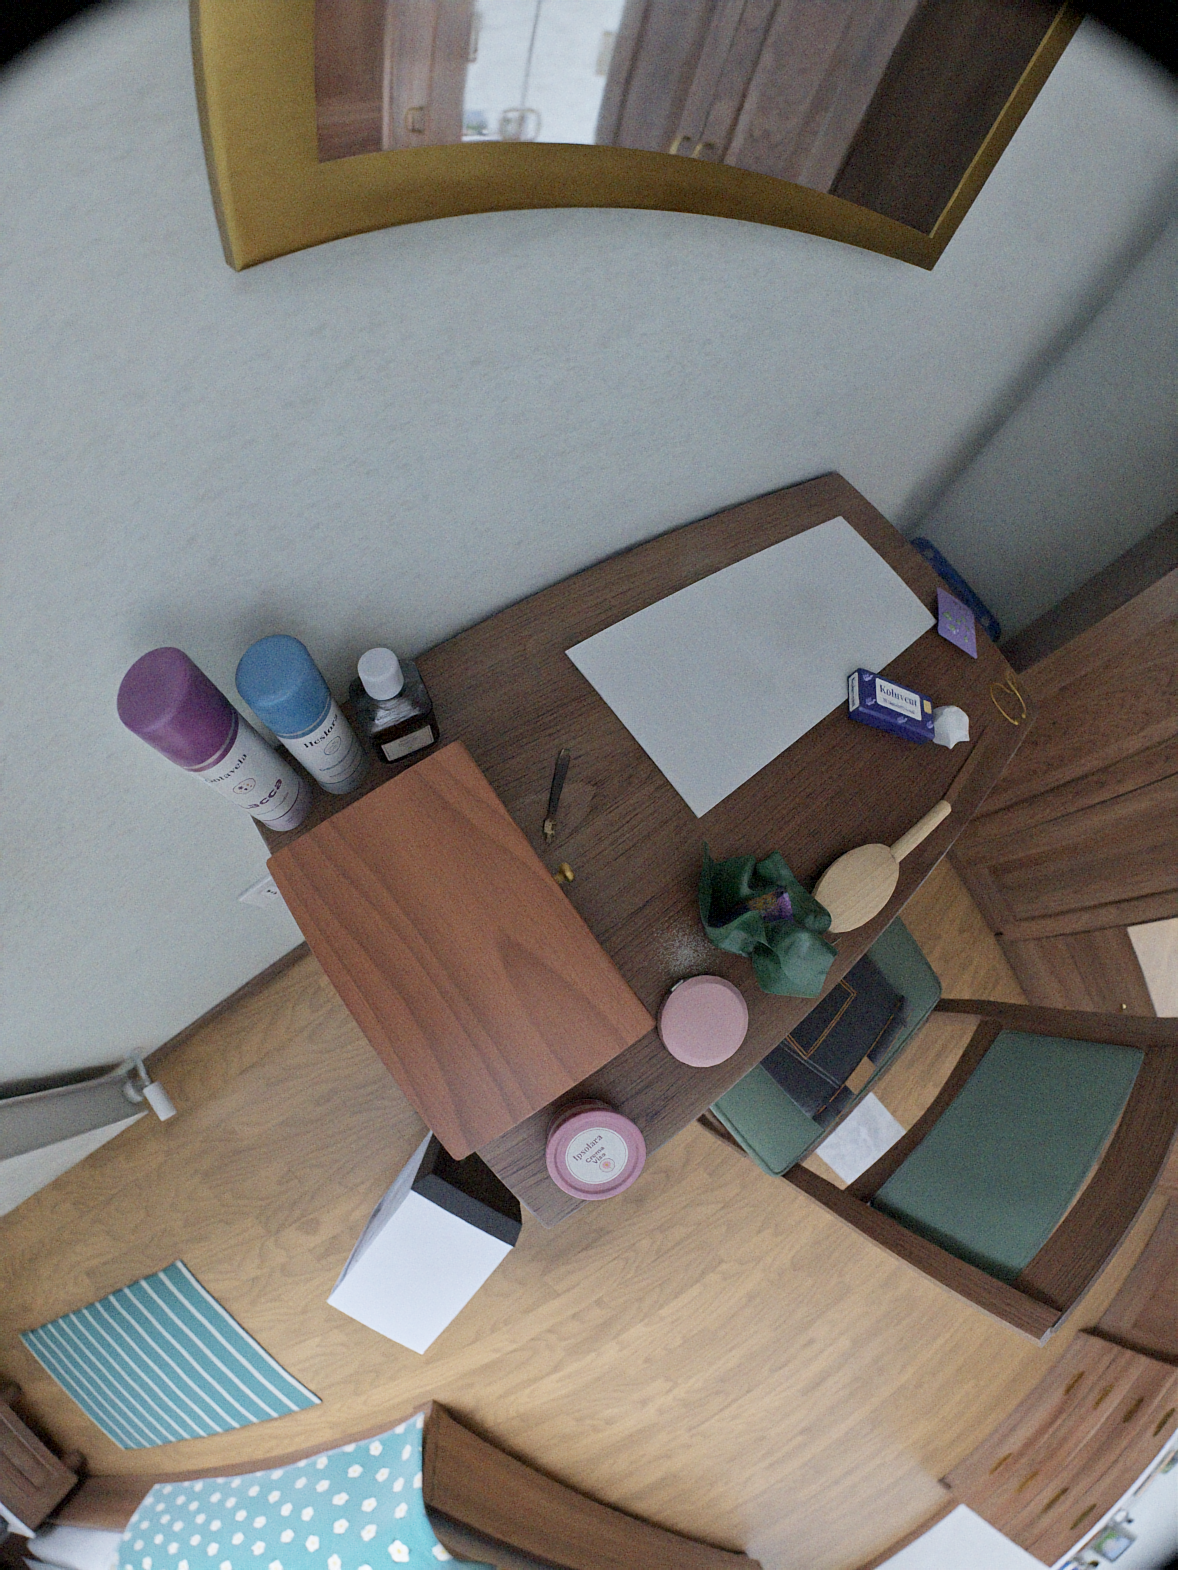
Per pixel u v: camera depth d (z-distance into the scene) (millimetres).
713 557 527
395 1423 666
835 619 528
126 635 221
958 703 534
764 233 203
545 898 322
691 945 414
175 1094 895
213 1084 922
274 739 413
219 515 209
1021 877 1074
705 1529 625
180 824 401
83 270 60
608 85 74
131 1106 715
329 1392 716
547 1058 296
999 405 734
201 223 77
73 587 171
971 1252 345
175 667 208
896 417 571
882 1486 681
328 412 201
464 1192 634
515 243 162
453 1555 285
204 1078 921
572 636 472
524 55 52
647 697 463
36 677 187
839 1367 885
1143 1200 233
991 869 1162
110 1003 548
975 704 540
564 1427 773
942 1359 894
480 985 302
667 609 493
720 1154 1049
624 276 210
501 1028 297
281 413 184
